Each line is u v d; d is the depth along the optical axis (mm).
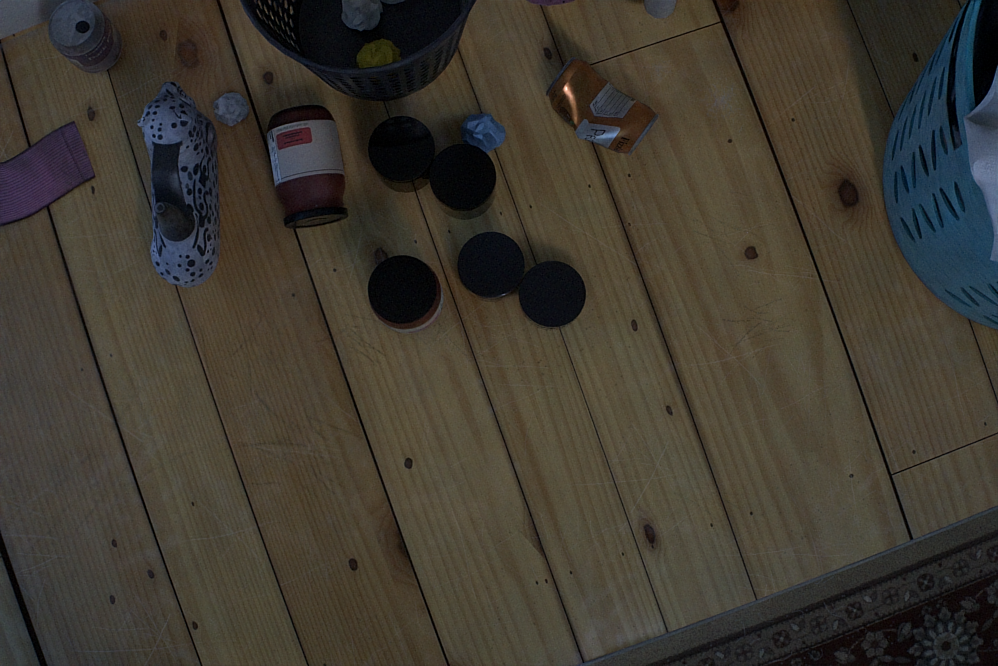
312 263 1810
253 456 1794
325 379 1800
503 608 1780
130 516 1790
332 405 1798
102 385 1801
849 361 1798
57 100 1826
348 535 1787
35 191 1809
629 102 1785
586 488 1790
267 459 1794
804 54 1825
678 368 1799
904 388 1796
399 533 1787
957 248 1523
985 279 1508
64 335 1806
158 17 1833
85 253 1813
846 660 1765
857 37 1827
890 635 1769
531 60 1826
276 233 1813
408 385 1799
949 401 1794
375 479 1792
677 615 1778
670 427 1794
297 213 1741
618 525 1786
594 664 1771
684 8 1830
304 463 1793
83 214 1816
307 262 1810
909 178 1622
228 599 1782
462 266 1755
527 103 1822
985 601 1772
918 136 1548
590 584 1782
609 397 1797
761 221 1811
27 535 1789
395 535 1787
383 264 1679
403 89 1750
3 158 1822
